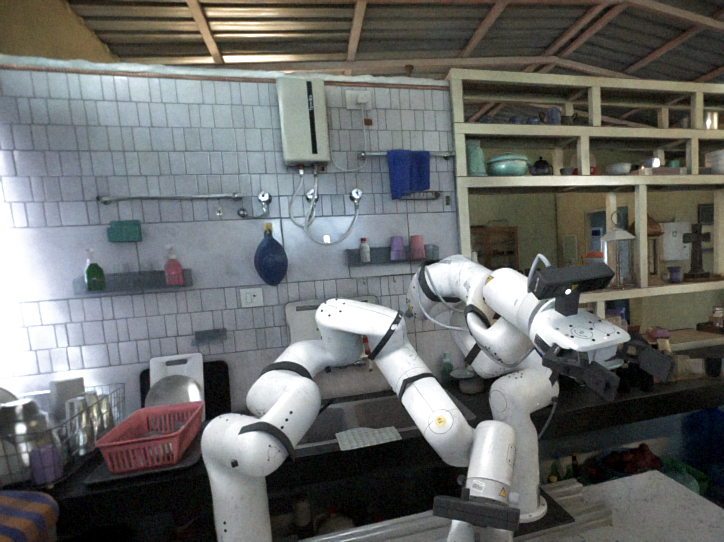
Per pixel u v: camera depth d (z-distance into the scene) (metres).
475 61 4.799
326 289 2.113
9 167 1.734
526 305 0.640
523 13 4.096
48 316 1.811
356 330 0.887
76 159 1.791
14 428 1.414
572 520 0.957
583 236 7.410
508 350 0.734
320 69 4.374
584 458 2.609
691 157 2.587
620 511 1.054
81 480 1.447
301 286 2.080
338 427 2.032
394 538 0.979
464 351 1.047
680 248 6.133
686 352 2.625
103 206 1.830
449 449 0.737
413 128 2.160
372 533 0.963
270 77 1.962
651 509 1.054
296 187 2.035
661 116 2.814
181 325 1.952
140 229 1.869
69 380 1.720
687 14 4.072
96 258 1.839
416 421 0.757
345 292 2.139
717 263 3.050
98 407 1.681
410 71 4.615
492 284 0.709
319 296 2.107
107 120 1.809
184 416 1.808
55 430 1.520
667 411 1.948
